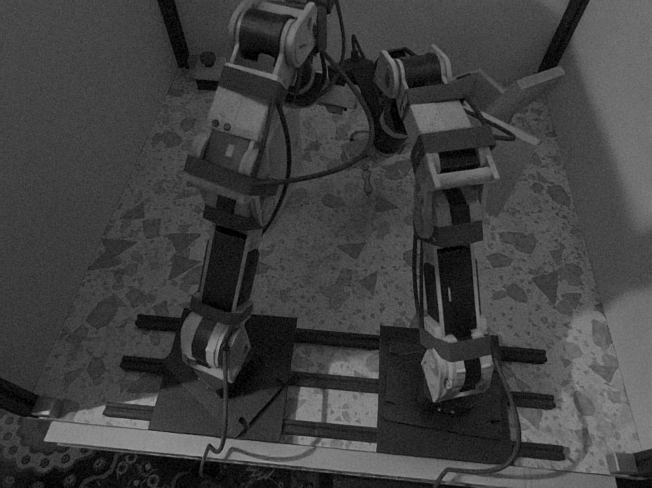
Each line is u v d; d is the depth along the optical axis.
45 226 0.732
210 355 0.588
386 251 0.891
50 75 0.715
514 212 0.949
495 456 0.662
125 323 0.800
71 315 0.807
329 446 0.691
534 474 0.675
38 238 0.717
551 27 1.055
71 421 0.707
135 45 0.972
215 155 0.495
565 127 1.034
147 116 1.053
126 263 0.869
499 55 1.126
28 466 1.298
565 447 0.694
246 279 0.591
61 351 0.770
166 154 1.031
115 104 0.911
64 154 0.765
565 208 0.956
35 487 1.268
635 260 0.744
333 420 0.712
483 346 0.573
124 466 1.300
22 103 0.660
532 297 0.838
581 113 0.965
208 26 1.130
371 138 0.510
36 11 0.673
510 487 0.666
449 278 0.578
